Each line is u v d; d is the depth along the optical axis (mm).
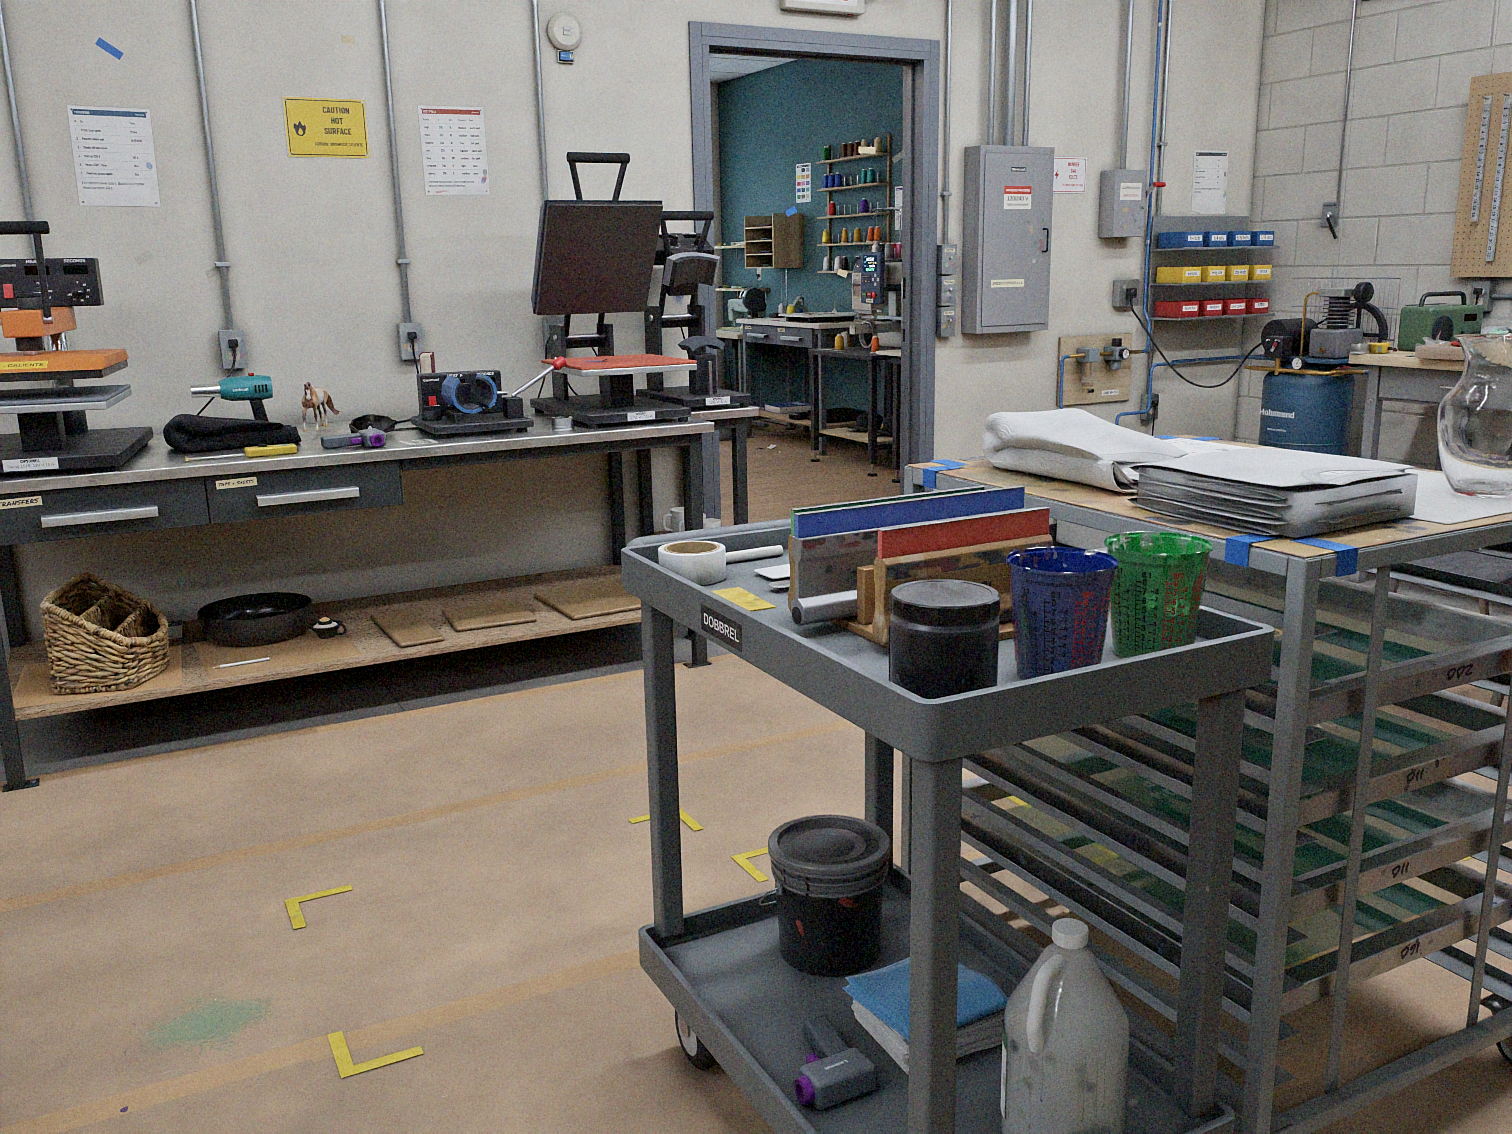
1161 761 1791
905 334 5160
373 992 2262
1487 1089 1943
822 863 1946
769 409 9264
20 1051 2110
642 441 3810
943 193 4986
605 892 2607
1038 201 5105
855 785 3115
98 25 3571
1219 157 5665
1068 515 1830
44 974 2342
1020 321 5184
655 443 3831
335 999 2243
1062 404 5419
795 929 1971
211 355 3879
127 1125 1921
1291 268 5665
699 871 2689
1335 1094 1753
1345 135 5343
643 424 3851
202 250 3809
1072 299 5432
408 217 4072
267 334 3942
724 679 3928
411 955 2382
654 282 4514
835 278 9126
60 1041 2136
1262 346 5859
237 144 3797
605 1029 2139
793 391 9697
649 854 2771
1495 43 4739
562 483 4502
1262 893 1594
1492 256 4769
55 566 3793
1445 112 4944
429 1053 2083
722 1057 1781
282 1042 2121
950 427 5262
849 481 7412
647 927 2053
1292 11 5495
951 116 4961
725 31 4439
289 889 2646
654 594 1791
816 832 2052
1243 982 1708
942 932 1302
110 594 3522
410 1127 1905
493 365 4299
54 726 3632
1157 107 5442
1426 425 5180
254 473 3292
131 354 3775
